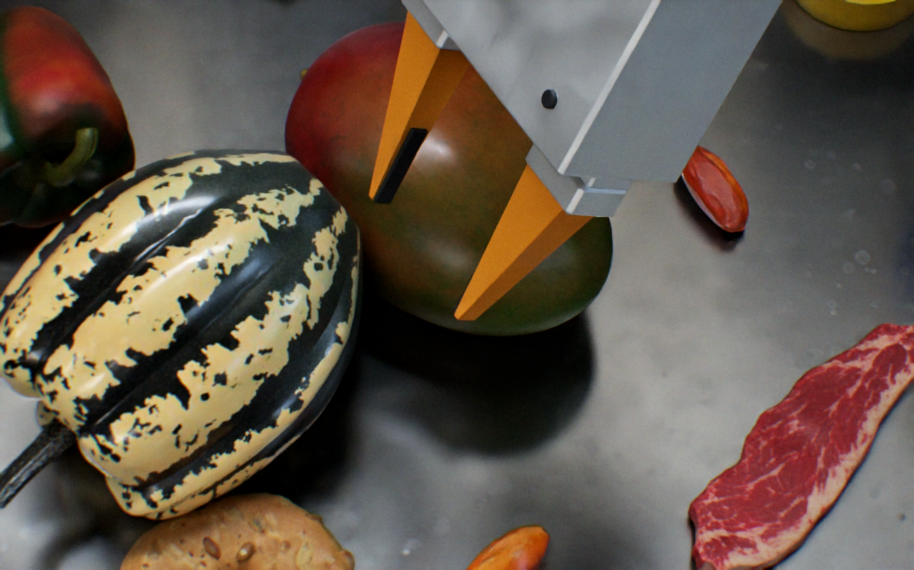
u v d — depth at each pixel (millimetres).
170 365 942
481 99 1021
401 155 918
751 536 1012
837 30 1169
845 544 1023
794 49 1162
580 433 1048
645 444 1046
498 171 1007
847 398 1050
